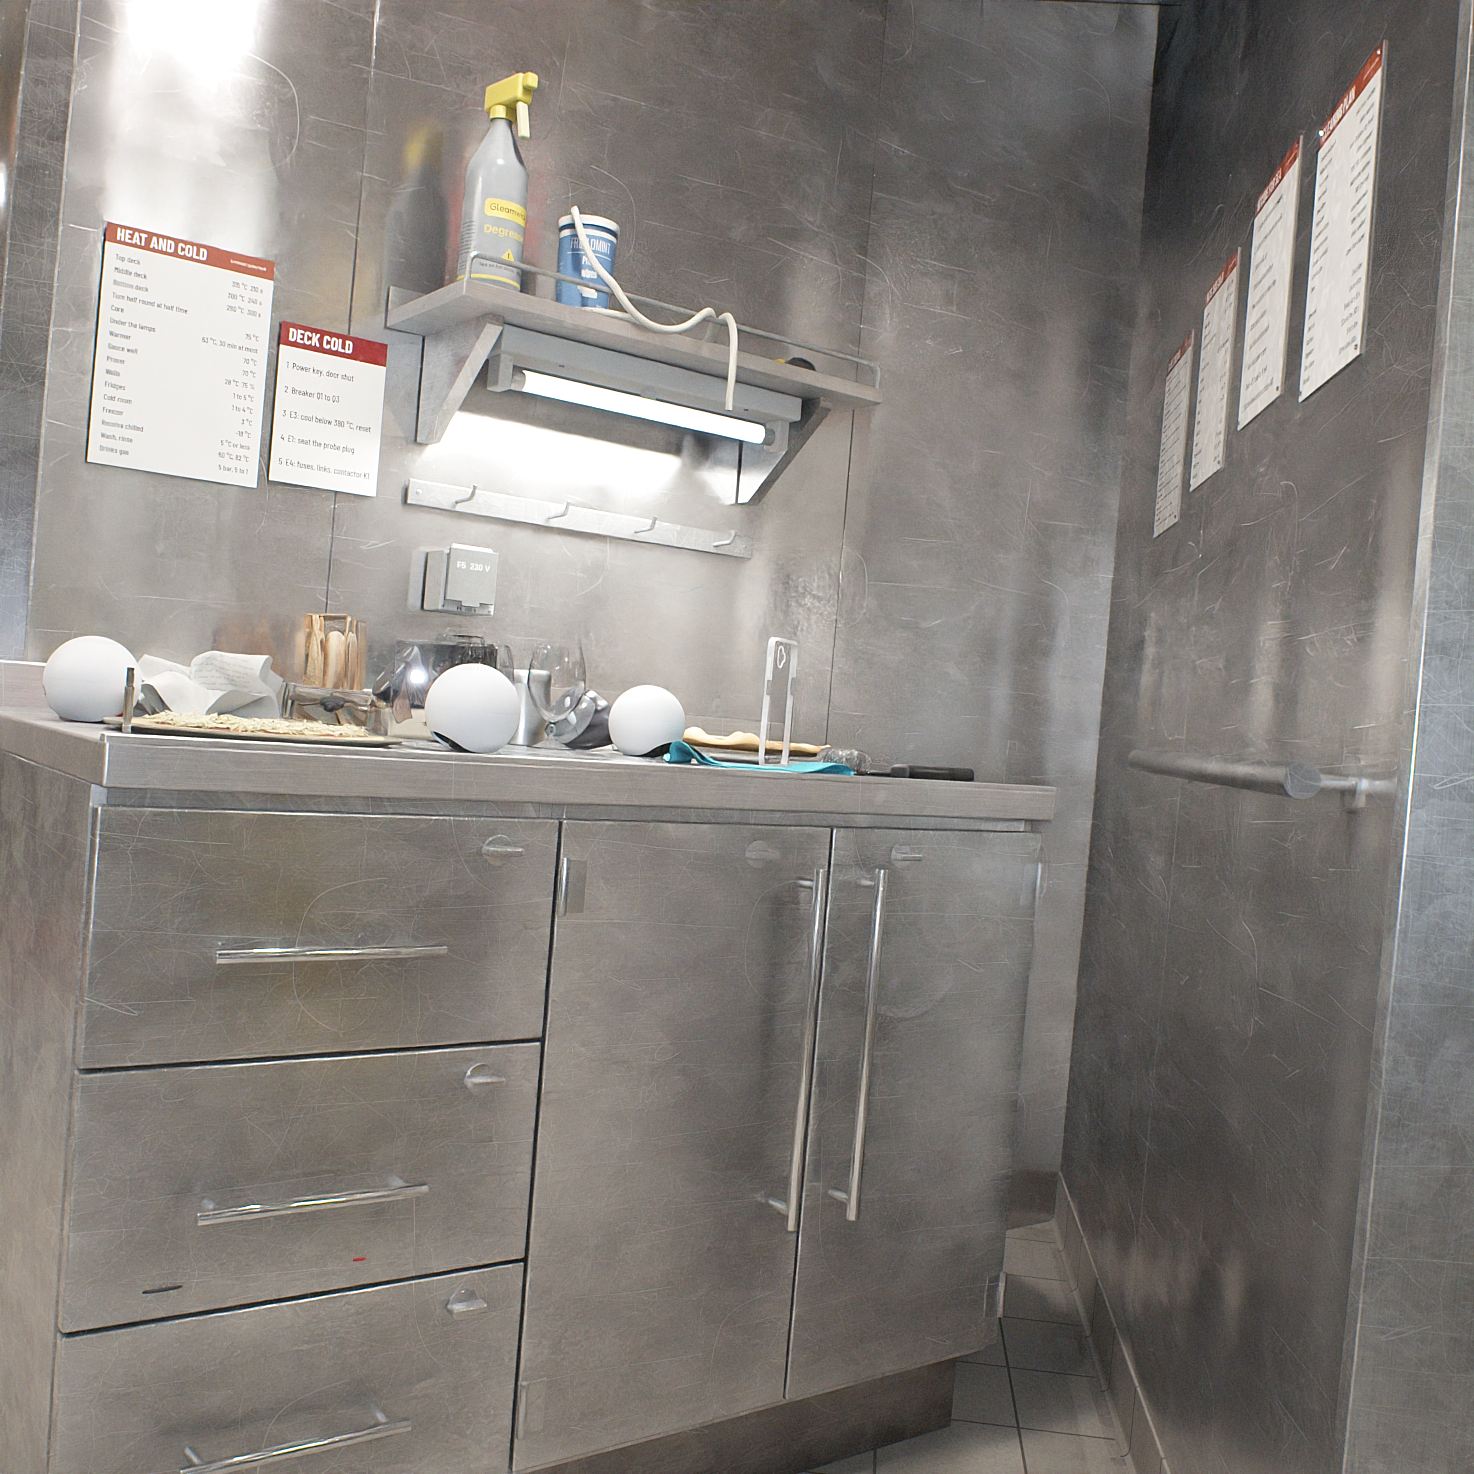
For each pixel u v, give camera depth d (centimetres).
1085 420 287.5
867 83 249.7
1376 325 132.6
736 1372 171.4
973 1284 194.6
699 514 234.6
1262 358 176.4
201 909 131.4
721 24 231.3
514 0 209.9
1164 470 241.1
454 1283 148.7
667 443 230.2
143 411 182.9
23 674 174.3
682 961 163.2
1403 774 114.3
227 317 188.3
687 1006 164.0
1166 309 253.8
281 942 135.9
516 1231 152.7
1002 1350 231.2
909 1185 186.3
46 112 174.5
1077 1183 272.0
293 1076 137.4
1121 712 268.0
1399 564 121.2
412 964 143.9
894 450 258.4
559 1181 155.4
